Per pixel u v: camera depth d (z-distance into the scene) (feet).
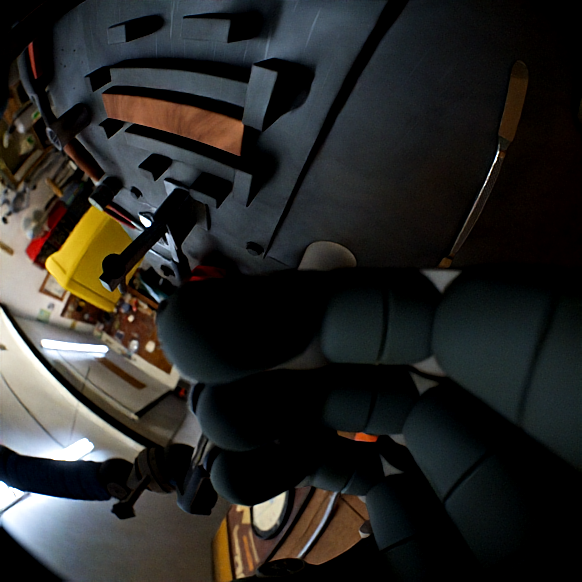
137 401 9.455
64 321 10.720
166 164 0.467
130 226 1.028
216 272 1.165
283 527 1.491
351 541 0.813
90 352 11.050
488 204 0.268
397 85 0.191
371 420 0.174
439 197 0.320
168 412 10.609
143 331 16.933
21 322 5.765
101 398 6.999
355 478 0.166
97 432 4.558
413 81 0.175
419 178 0.310
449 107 0.179
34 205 5.467
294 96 0.246
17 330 4.519
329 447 0.195
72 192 5.485
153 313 16.274
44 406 3.277
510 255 0.317
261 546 1.410
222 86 0.218
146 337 16.793
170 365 16.707
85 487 0.379
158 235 0.504
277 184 0.432
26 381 3.295
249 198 0.415
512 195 0.221
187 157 0.374
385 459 0.171
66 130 0.306
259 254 0.721
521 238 0.268
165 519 2.648
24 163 3.585
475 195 0.268
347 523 1.015
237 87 0.216
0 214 3.302
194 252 1.072
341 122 0.283
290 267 0.813
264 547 1.360
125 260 0.411
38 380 4.030
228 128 0.293
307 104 0.253
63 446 2.565
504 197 0.235
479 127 0.175
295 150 0.340
